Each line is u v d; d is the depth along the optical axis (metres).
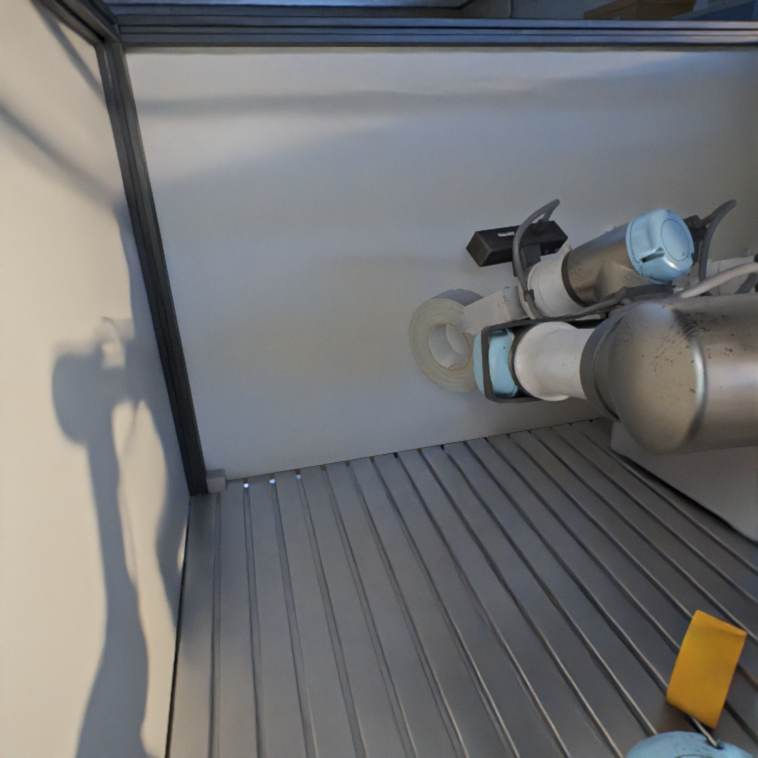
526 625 0.641
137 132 0.685
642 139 0.890
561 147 0.861
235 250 0.797
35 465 0.320
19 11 0.401
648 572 0.711
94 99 0.605
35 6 0.440
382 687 0.575
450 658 0.604
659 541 0.763
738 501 0.758
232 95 0.721
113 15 0.622
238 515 0.850
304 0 4.402
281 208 0.791
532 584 0.699
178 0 4.209
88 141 0.552
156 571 0.590
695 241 0.583
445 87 0.784
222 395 0.877
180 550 0.750
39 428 0.333
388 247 0.853
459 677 0.582
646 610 0.655
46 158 0.416
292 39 0.688
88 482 0.409
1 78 0.349
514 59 0.793
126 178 0.701
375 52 0.744
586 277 0.509
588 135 0.865
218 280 0.807
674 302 0.252
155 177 0.735
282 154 0.764
